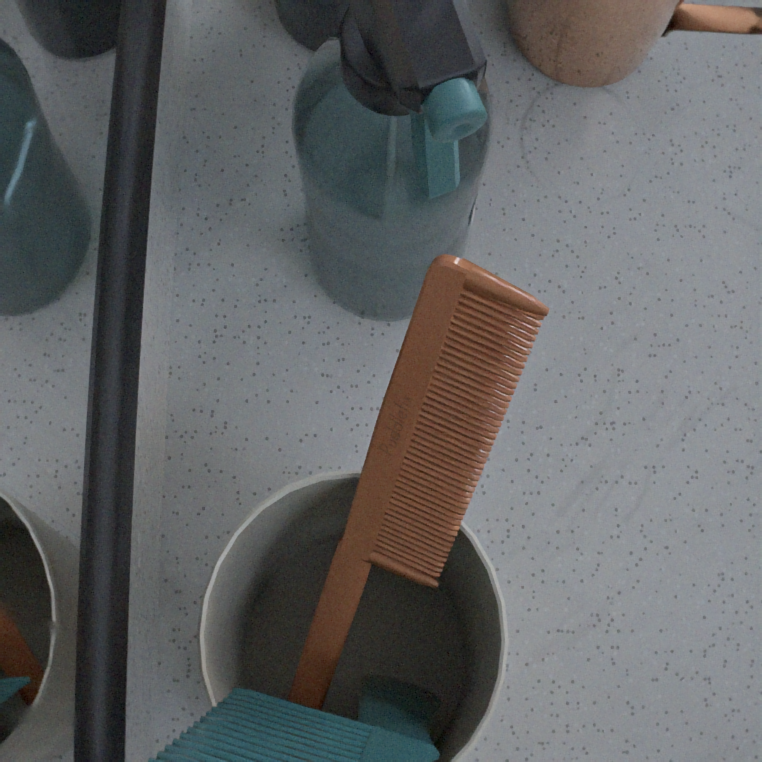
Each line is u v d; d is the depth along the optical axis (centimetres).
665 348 49.7
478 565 37.7
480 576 38.3
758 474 48.6
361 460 48.5
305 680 42.5
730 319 50.0
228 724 31.3
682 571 47.7
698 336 49.8
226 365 49.3
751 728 46.4
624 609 47.4
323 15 48.8
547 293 50.1
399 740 35.1
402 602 46.8
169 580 47.4
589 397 49.2
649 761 46.1
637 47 48.4
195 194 50.8
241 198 50.8
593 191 51.1
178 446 48.5
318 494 38.9
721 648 47.1
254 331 49.6
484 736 46.3
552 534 48.0
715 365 49.6
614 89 52.2
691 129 51.8
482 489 48.3
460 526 36.9
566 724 46.4
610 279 50.3
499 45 52.5
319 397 49.0
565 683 46.7
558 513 48.2
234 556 38.0
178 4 48.7
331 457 48.5
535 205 50.9
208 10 52.7
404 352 33.5
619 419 49.0
